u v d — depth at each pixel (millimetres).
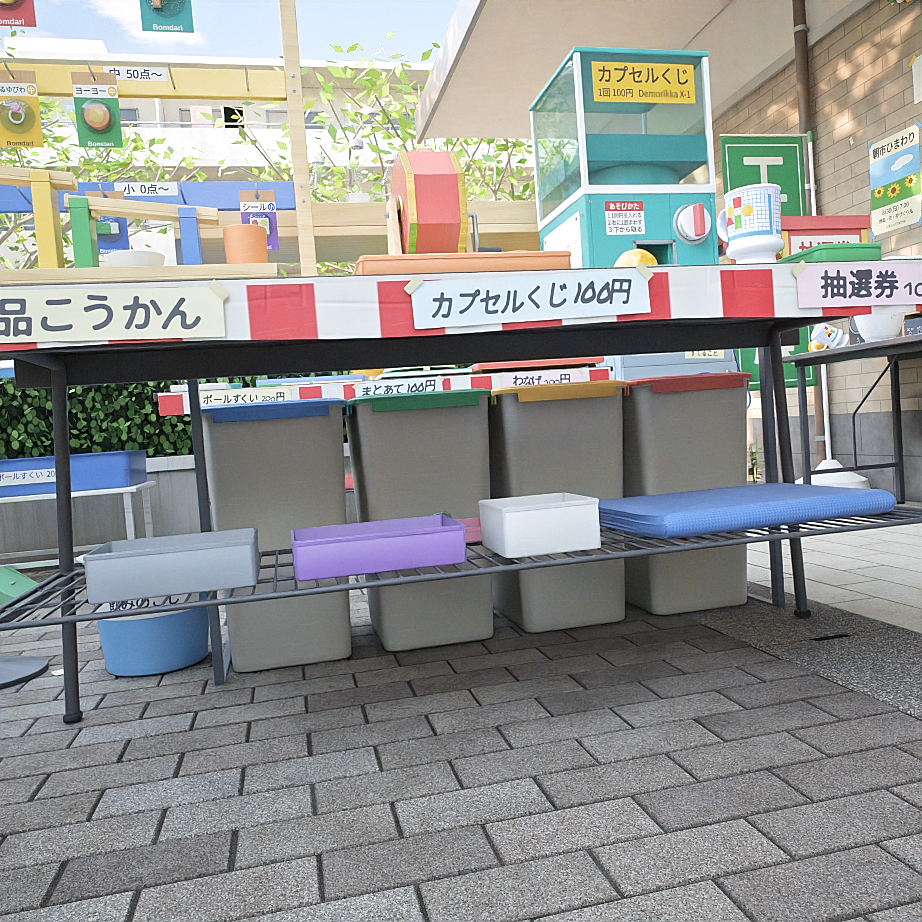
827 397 3861
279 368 1551
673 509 1345
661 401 1871
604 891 818
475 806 1023
